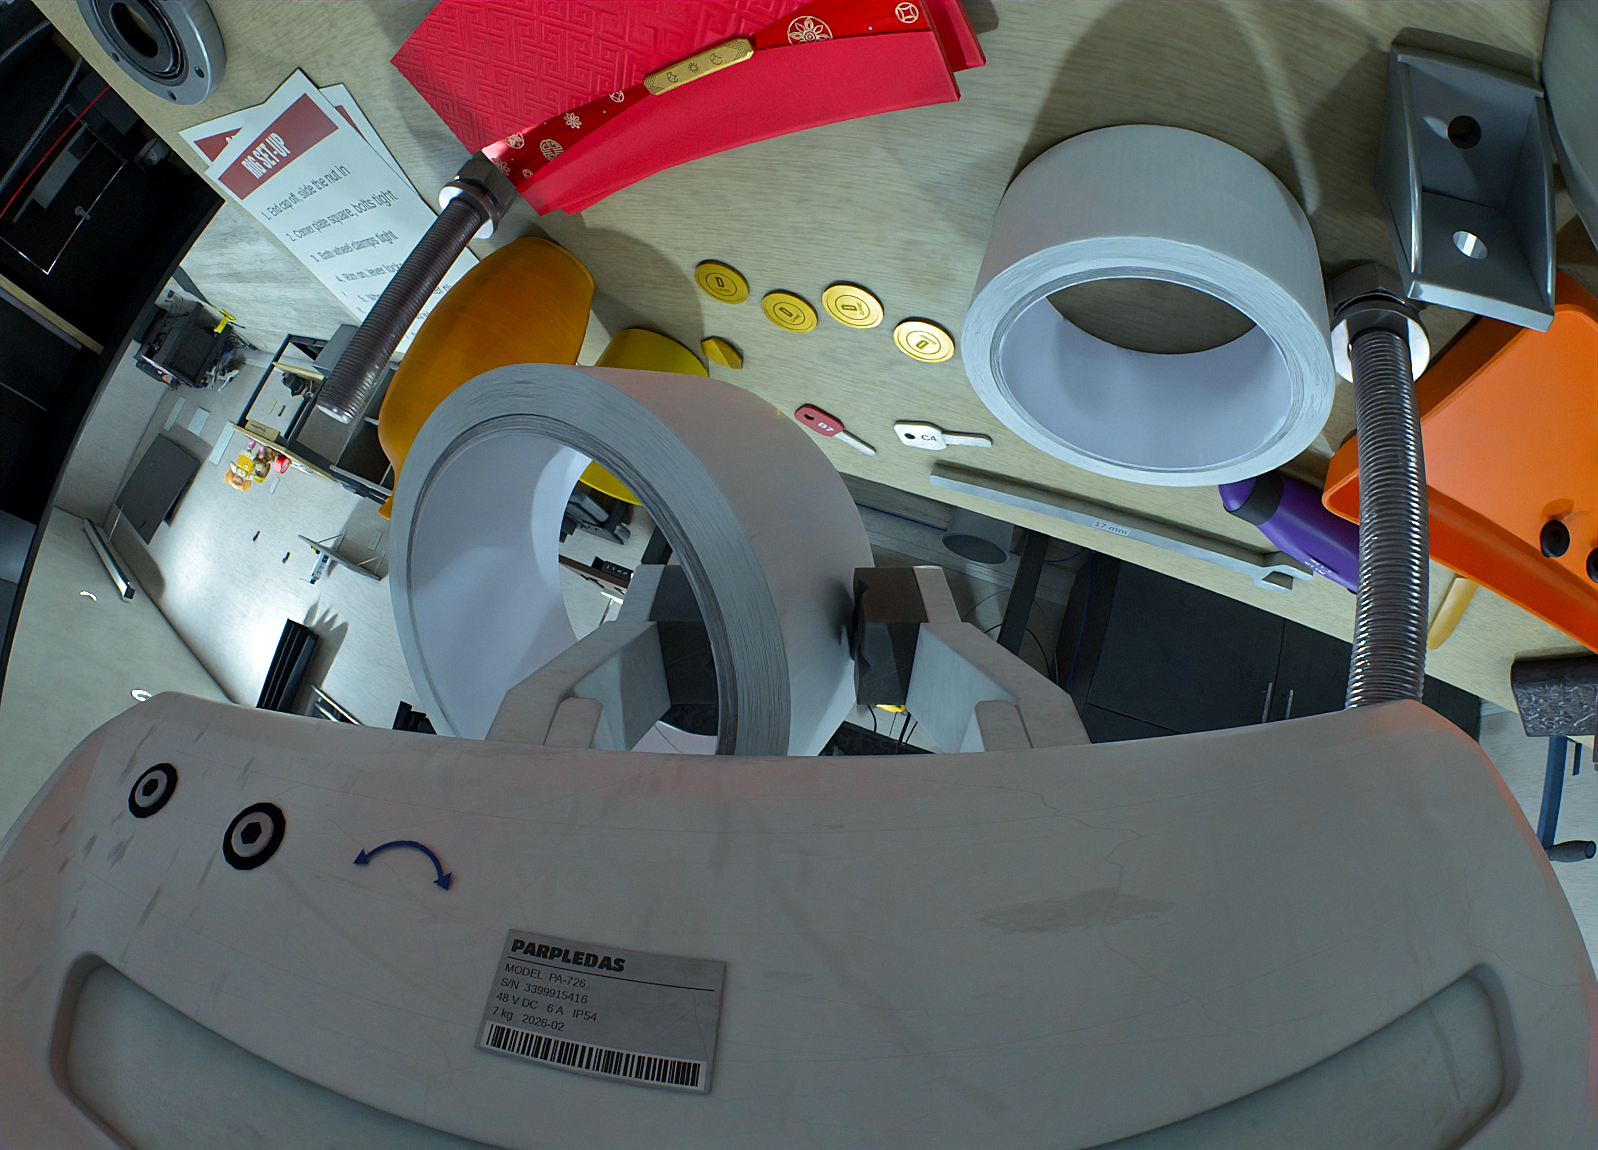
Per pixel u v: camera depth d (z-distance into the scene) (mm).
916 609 89
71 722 1434
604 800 51
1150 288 153
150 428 4205
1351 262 105
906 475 350
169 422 4080
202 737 52
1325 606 265
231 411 3778
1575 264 51
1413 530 85
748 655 83
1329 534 180
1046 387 174
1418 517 85
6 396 622
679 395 94
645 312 283
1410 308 94
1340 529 179
